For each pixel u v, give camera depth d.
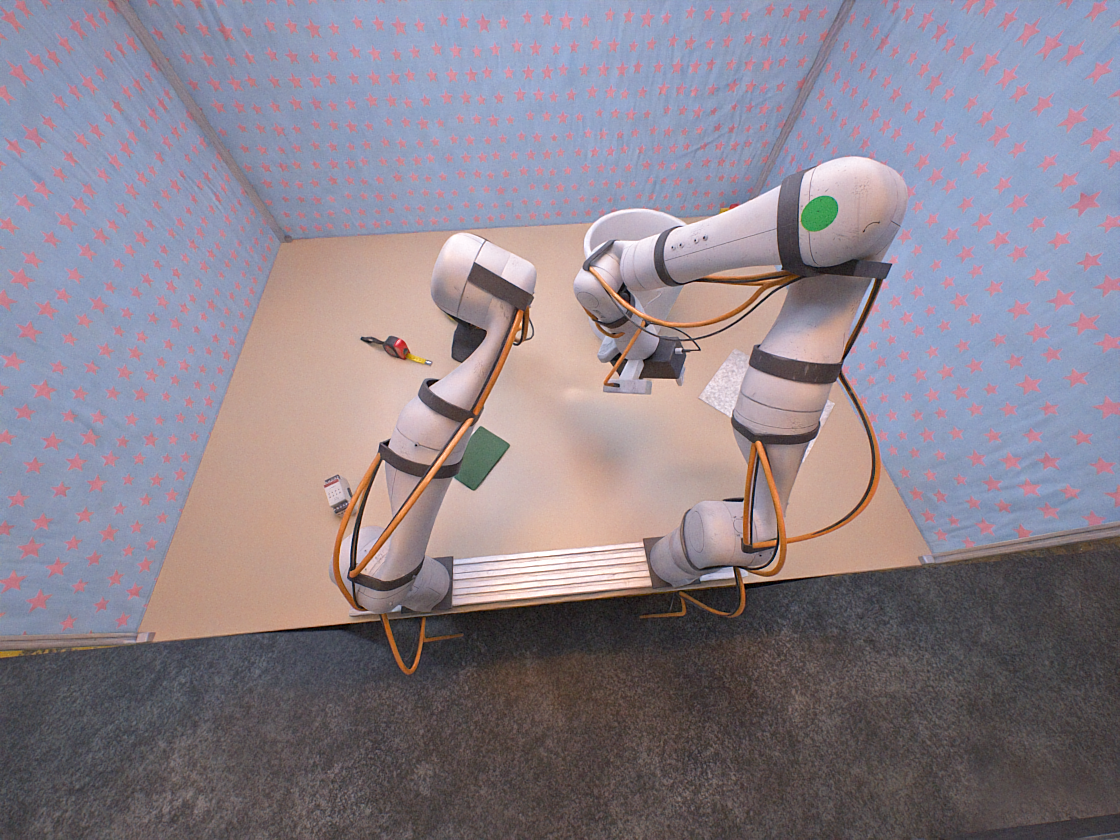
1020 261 0.672
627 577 0.809
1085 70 0.580
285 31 0.913
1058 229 0.622
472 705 1.406
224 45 0.924
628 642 1.503
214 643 1.499
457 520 0.896
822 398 0.423
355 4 0.884
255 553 0.859
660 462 0.967
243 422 1.019
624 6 0.927
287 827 1.251
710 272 0.452
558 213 1.382
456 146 1.162
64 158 0.721
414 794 1.290
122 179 0.826
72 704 1.405
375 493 0.926
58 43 0.726
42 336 0.667
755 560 0.532
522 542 0.872
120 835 1.241
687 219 1.437
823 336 0.413
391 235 1.389
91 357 0.740
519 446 0.987
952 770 1.322
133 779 1.306
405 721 1.384
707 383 1.082
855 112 0.966
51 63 0.713
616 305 0.563
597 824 1.256
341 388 1.072
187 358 0.951
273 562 0.850
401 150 1.158
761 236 0.383
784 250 0.371
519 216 1.379
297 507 0.910
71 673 1.451
